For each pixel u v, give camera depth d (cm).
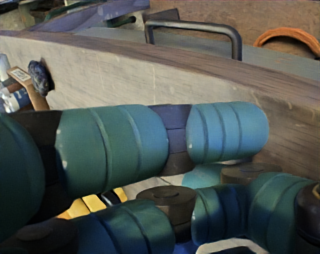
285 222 7.6
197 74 15.9
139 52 20.8
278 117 13.0
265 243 8.6
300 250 6.8
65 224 7.5
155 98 20.3
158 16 90.6
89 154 6.6
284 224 7.6
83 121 6.9
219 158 9.9
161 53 19.8
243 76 14.7
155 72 18.7
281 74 14.3
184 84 17.1
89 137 6.7
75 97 33.1
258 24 68.7
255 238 9.2
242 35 74.7
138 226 8.3
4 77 56.1
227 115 9.5
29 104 49.0
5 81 47.9
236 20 73.3
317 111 11.1
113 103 26.0
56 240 6.4
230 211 9.7
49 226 7.4
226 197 10.0
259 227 8.8
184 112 9.2
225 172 11.8
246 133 9.4
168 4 88.9
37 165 5.2
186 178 14.3
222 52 26.1
